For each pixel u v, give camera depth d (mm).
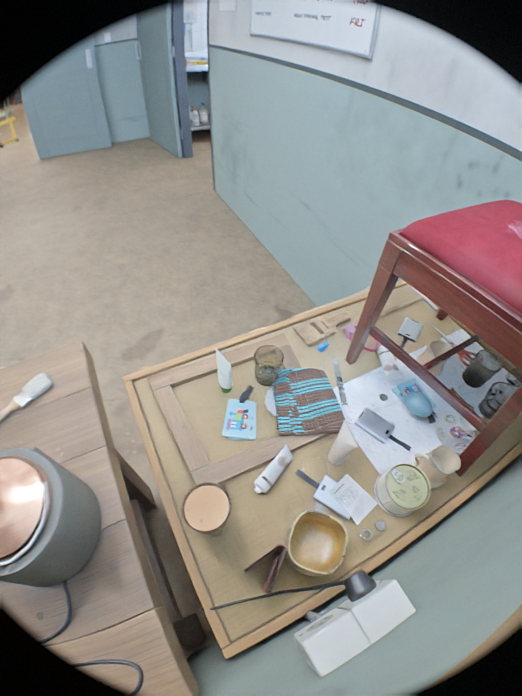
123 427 1439
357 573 343
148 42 2730
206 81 3423
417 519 694
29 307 1870
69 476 388
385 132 1113
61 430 528
